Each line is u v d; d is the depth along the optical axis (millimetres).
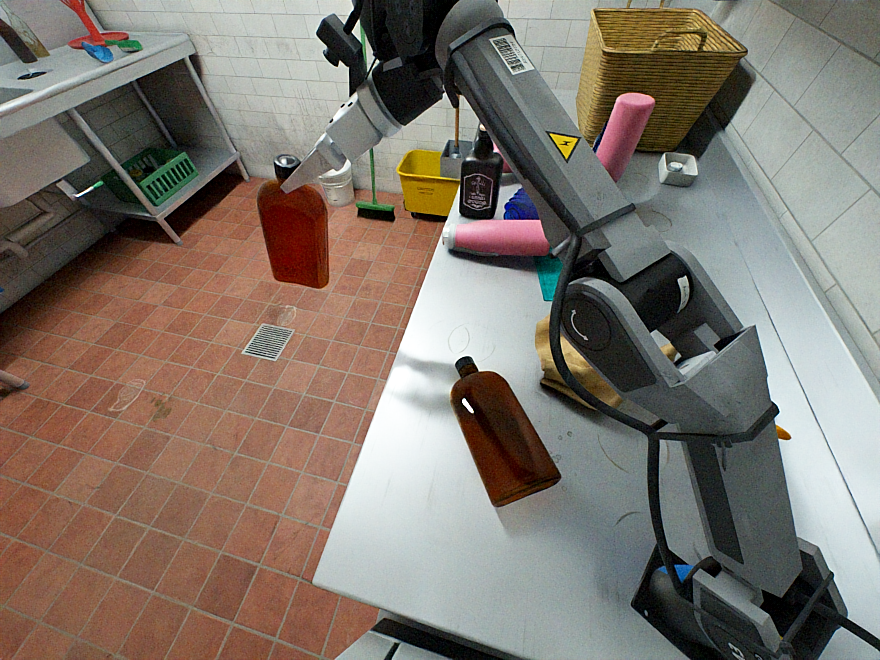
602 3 1452
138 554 1154
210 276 1998
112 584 1106
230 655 993
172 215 2401
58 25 1858
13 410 1501
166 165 2055
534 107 224
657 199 814
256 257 2092
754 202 676
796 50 665
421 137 2110
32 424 1457
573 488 431
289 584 1091
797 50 662
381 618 486
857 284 472
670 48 1069
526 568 382
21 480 1315
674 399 201
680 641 337
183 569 1124
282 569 1116
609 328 209
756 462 199
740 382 187
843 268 495
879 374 426
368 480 444
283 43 1882
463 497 428
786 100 666
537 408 498
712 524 235
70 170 1603
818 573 241
